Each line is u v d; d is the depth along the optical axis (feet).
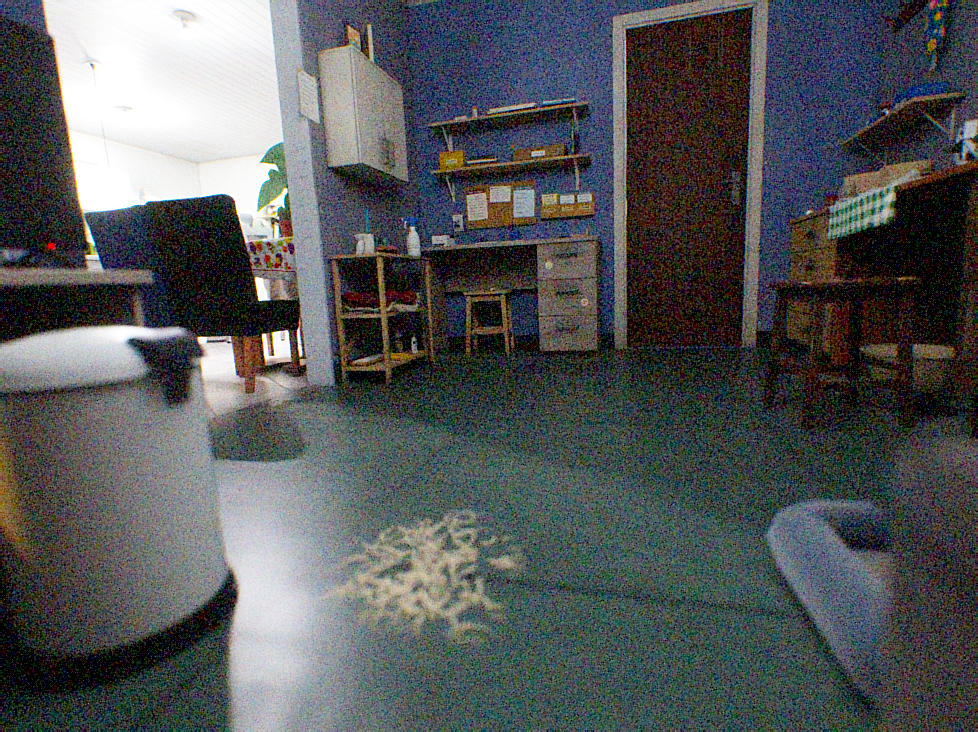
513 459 4.746
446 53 11.697
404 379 9.119
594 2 10.707
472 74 11.617
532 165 11.188
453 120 11.202
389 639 2.395
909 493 0.912
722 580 2.732
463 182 12.078
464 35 11.525
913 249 7.219
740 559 2.923
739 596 2.591
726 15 10.181
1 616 2.714
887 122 8.287
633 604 2.567
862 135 9.040
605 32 10.743
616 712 1.935
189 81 15.552
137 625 2.271
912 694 0.928
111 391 2.134
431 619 2.525
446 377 9.121
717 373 8.325
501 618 2.508
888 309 7.418
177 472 2.376
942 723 0.839
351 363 8.996
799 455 4.505
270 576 2.976
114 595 2.210
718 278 11.003
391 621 2.524
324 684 2.140
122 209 8.535
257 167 24.181
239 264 8.157
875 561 2.586
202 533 2.520
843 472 4.088
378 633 2.441
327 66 8.386
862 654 1.867
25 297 3.775
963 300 4.619
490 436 5.490
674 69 10.582
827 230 8.385
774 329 5.955
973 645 0.763
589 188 11.337
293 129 8.236
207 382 9.783
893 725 0.995
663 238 11.169
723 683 2.048
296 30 7.948
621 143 10.977
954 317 7.420
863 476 3.993
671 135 10.797
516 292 12.166
